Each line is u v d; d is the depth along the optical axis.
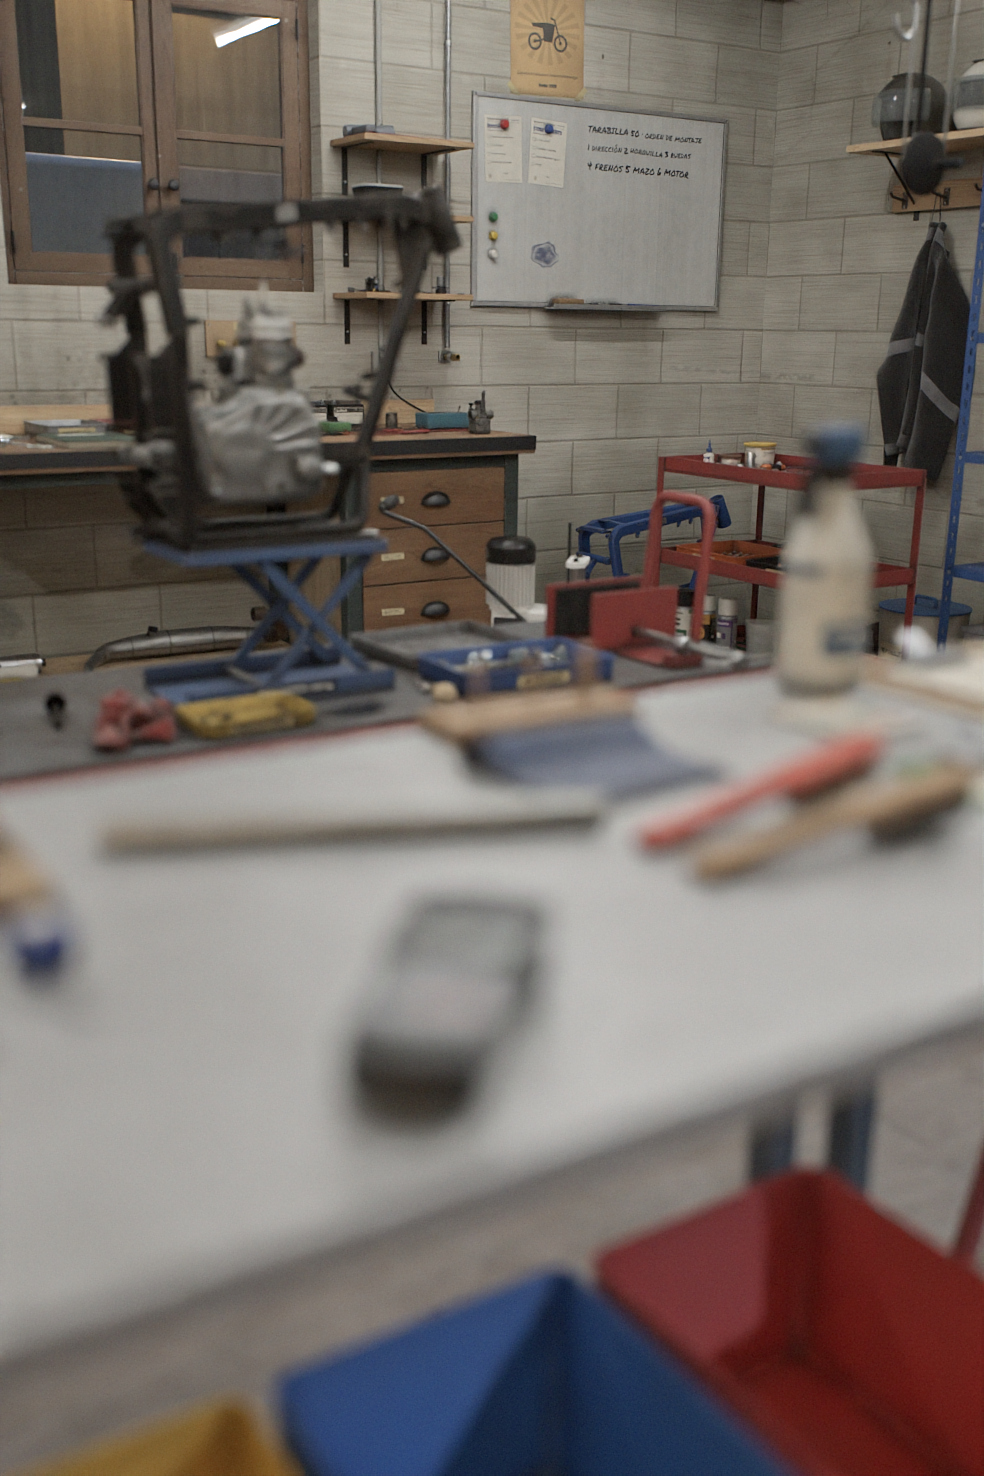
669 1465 1.165
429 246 2.570
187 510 2.356
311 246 4.624
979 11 4.588
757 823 1.010
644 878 0.906
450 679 2.603
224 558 2.408
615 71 4.984
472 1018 0.650
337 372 4.700
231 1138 0.610
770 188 5.467
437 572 4.379
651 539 3.131
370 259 4.667
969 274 4.758
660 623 2.993
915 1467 1.322
